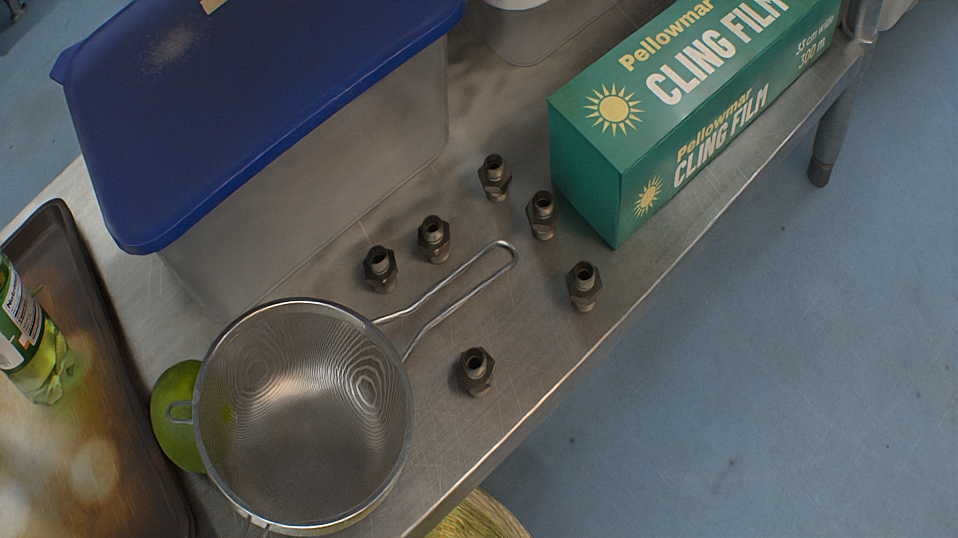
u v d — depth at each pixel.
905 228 0.838
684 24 0.605
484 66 0.729
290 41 0.553
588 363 0.576
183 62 0.562
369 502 0.463
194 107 0.532
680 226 0.612
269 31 0.563
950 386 0.728
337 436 0.556
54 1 1.348
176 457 0.510
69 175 0.742
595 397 0.789
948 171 0.872
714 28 0.600
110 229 0.483
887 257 0.822
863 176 0.884
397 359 0.530
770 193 0.888
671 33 0.601
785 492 0.708
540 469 0.758
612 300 0.587
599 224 0.608
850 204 0.866
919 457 0.697
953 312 0.772
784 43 0.603
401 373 0.524
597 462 0.754
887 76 0.966
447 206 0.650
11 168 1.103
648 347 0.809
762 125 0.656
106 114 0.547
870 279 0.811
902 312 0.784
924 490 0.678
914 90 0.948
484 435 0.546
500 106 0.700
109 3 1.292
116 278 0.660
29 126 1.150
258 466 0.552
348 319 0.549
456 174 0.666
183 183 0.495
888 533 0.665
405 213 0.652
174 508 0.523
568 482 0.748
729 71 0.574
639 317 0.602
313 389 0.580
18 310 0.514
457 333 0.589
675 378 0.787
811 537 0.680
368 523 0.522
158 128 0.528
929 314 0.776
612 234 0.596
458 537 0.716
